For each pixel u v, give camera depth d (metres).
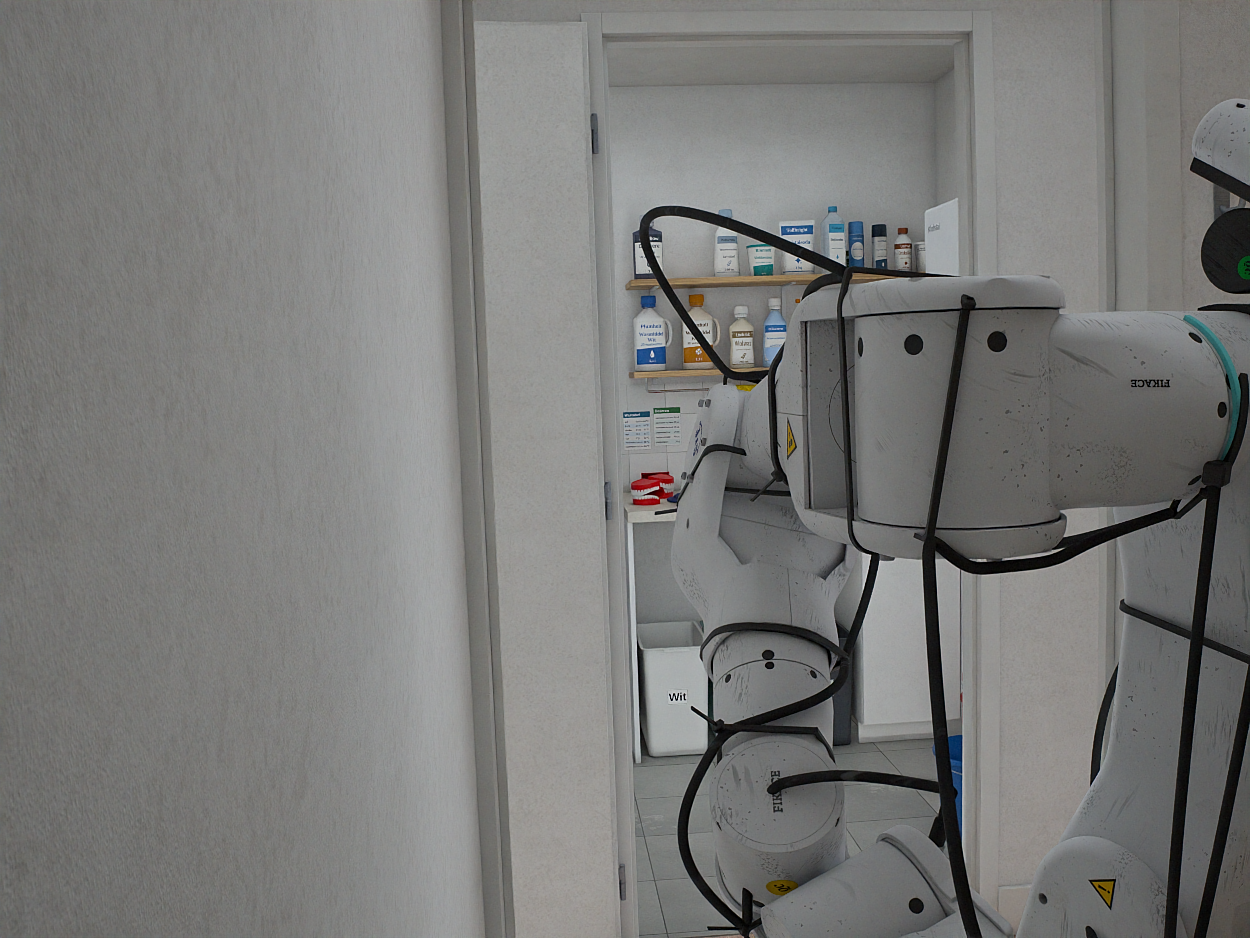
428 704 0.824
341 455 0.506
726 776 0.656
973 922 0.469
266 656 0.354
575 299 2.432
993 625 2.636
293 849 0.376
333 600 0.472
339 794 0.463
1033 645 2.658
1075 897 0.678
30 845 0.185
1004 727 2.670
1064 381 0.550
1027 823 2.696
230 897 0.300
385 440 0.655
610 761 2.553
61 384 0.207
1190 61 1.303
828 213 4.488
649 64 4.076
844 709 4.100
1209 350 0.559
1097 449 0.552
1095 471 0.555
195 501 0.287
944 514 0.547
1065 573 2.648
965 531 0.541
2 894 0.174
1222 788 0.644
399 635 0.679
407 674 0.709
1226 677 0.638
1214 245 0.627
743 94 4.426
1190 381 0.547
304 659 0.409
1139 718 0.692
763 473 0.798
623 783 2.608
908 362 0.549
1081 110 2.557
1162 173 1.301
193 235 0.294
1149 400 0.548
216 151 0.318
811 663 0.719
